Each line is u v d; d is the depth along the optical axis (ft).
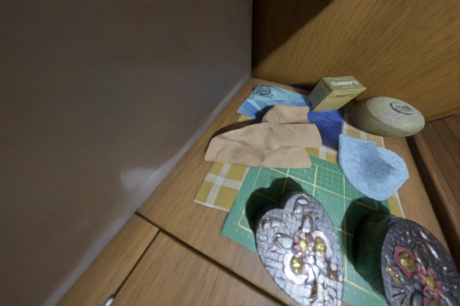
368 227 0.624
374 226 0.611
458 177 2.789
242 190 0.766
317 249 0.511
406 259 0.500
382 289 0.461
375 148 0.925
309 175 0.836
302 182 0.807
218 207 0.714
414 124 0.826
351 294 0.532
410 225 0.574
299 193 0.642
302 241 0.525
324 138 1.026
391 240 0.540
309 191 0.775
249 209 0.707
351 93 0.961
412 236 0.550
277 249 0.509
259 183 0.794
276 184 0.794
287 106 1.144
